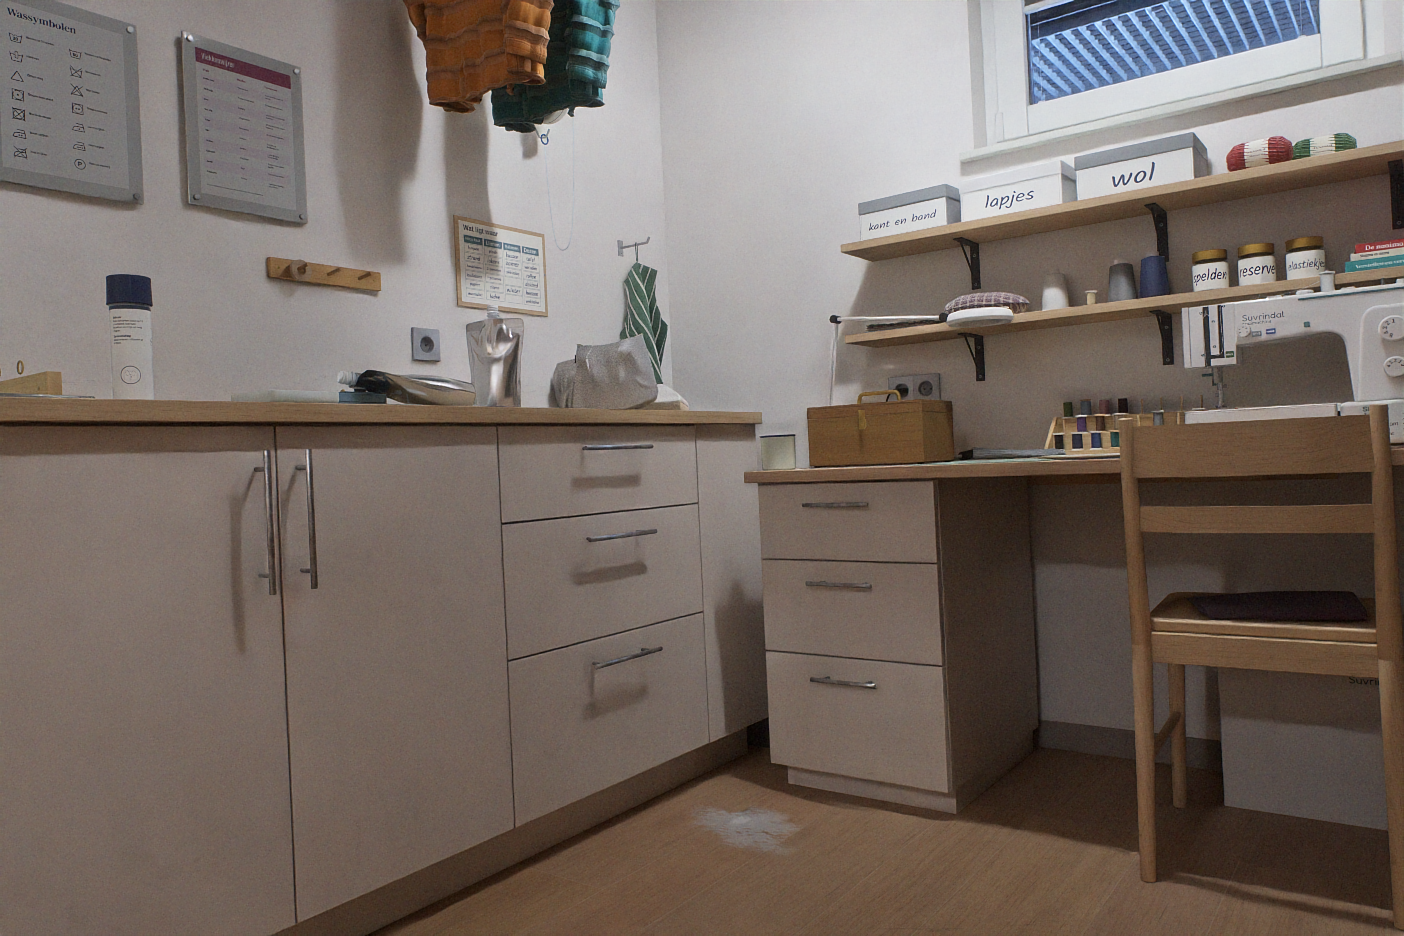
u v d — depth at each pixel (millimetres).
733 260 3116
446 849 1747
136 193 1908
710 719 2389
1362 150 1979
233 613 1456
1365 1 2210
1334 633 1645
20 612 1238
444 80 2310
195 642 1410
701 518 2392
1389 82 2106
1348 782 1970
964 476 2010
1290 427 1601
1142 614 1780
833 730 2232
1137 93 2479
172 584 1388
